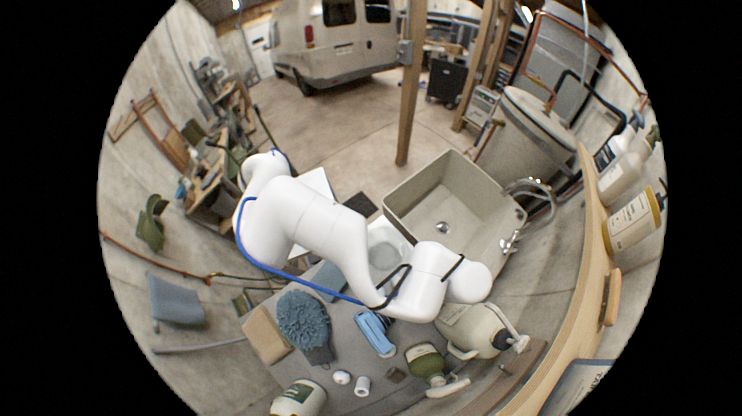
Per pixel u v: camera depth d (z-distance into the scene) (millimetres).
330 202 213
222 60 2510
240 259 1014
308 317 375
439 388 145
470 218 969
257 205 174
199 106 1036
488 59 1461
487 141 723
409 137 1548
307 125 2400
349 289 473
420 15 542
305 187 210
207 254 636
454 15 2532
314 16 1144
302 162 1958
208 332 270
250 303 660
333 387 270
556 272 255
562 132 379
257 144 2247
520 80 737
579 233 238
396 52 2502
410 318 178
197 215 696
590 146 300
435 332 391
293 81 3941
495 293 494
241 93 2621
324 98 2925
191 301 268
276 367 281
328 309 434
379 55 2347
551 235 398
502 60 2999
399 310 178
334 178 1814
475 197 911
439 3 2645
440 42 3922
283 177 201
